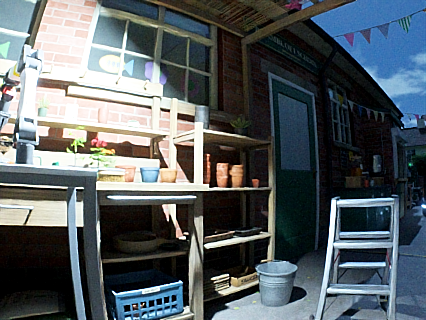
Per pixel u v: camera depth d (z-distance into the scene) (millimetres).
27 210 859
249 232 1971
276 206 2751
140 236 1516
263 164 2669
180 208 2043
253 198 2404
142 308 1229
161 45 2149
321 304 1170
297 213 2993
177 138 1897
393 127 4385
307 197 3150
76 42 1600
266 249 2609
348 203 1353
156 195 1258
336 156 3759
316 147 3349
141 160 1774
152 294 1225
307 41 3532
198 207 1395
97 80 1608
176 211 2017
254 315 1520
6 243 1223
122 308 1105
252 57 2728
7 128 1288
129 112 1844
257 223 2552
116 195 1136
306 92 3330
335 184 3666
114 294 1094
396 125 4634
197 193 1399
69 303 1157
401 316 1185
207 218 2189
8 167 494
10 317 847
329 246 1302
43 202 908
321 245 3322
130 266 1737
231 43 2549
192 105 2103
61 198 959
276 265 1894
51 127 1489
